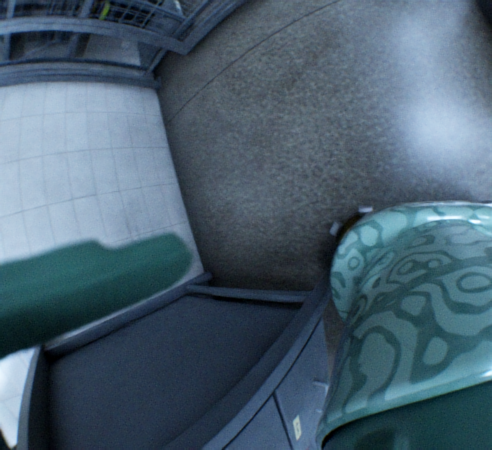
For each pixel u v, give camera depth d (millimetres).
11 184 438
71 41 450
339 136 489
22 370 344
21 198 473
